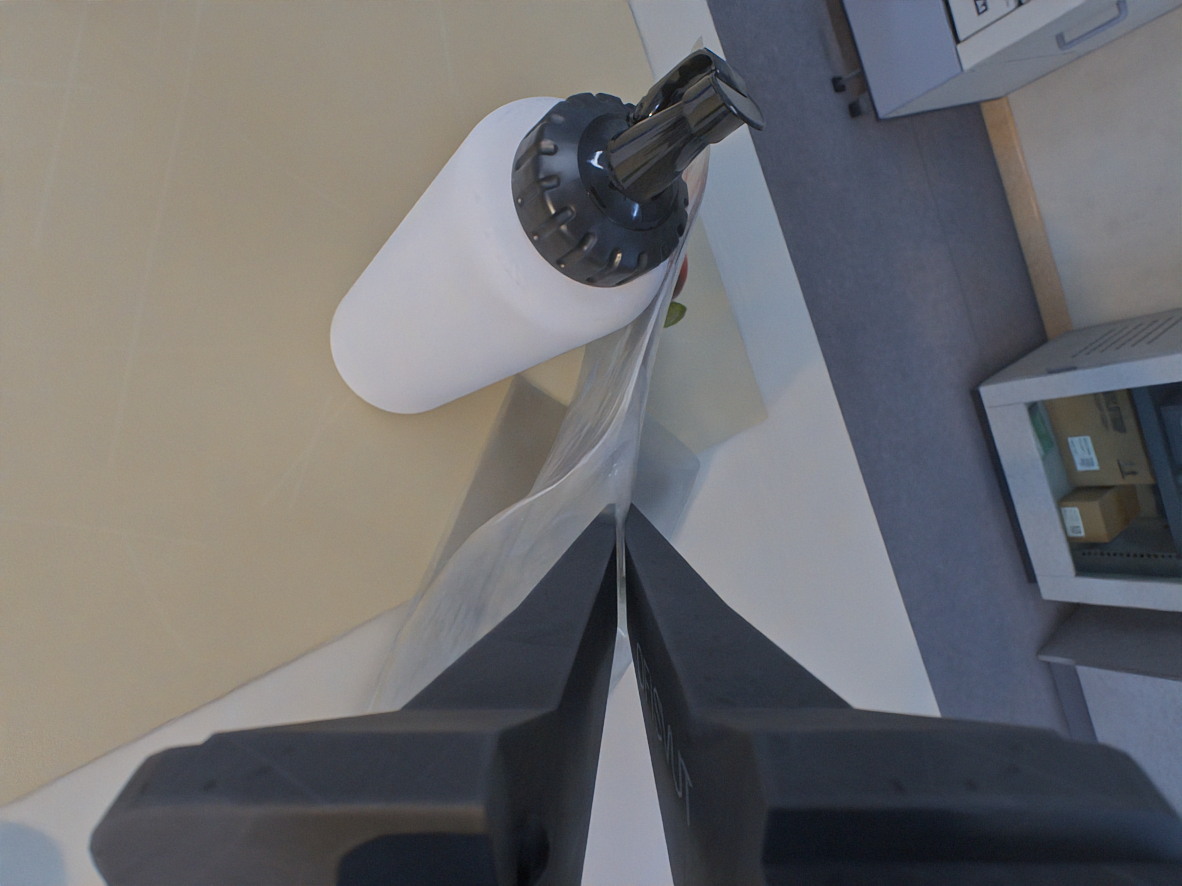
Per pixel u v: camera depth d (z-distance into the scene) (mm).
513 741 55
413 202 327
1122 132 1836
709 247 424
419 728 53
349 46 318
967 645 1768
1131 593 1690
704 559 401
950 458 1809
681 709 75
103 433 255
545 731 66
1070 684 1936
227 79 290
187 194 278
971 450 1863
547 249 160
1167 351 1487
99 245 261
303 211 300
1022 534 1909
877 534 484
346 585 295
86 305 257
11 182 249
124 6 273
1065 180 1974
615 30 402
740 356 428
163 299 270
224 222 284
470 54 351
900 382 1729
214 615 268
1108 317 2008
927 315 1818
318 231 303
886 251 1752
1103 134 1869
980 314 1953
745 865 53
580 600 91
